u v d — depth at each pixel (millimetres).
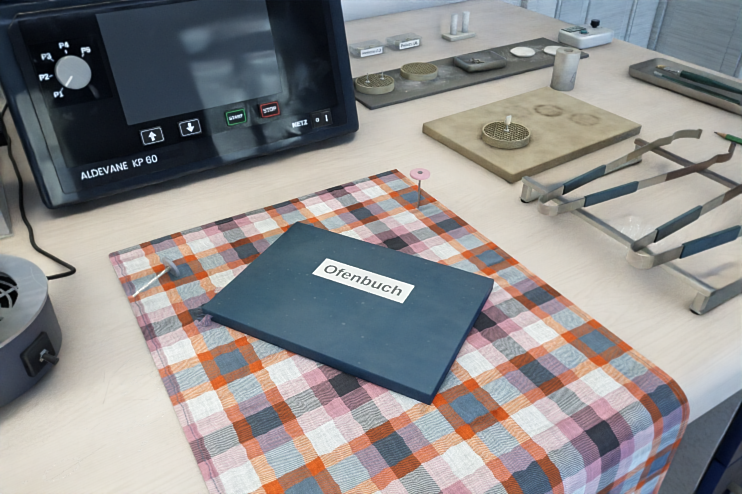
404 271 558
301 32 720
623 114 878
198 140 694
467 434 428
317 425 435
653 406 453
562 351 494
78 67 600
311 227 617
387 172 737
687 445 820
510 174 711
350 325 500
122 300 547
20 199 681
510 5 1364
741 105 902
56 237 627
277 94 725
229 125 703
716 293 548
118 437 428
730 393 512
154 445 422
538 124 817
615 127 809
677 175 667
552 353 492
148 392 461
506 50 1092
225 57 684
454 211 667
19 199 681
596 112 849
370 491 393
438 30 1211
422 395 445
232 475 402
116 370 479
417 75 965
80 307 539
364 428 432
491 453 415
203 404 450
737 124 850
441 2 1367
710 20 2162
